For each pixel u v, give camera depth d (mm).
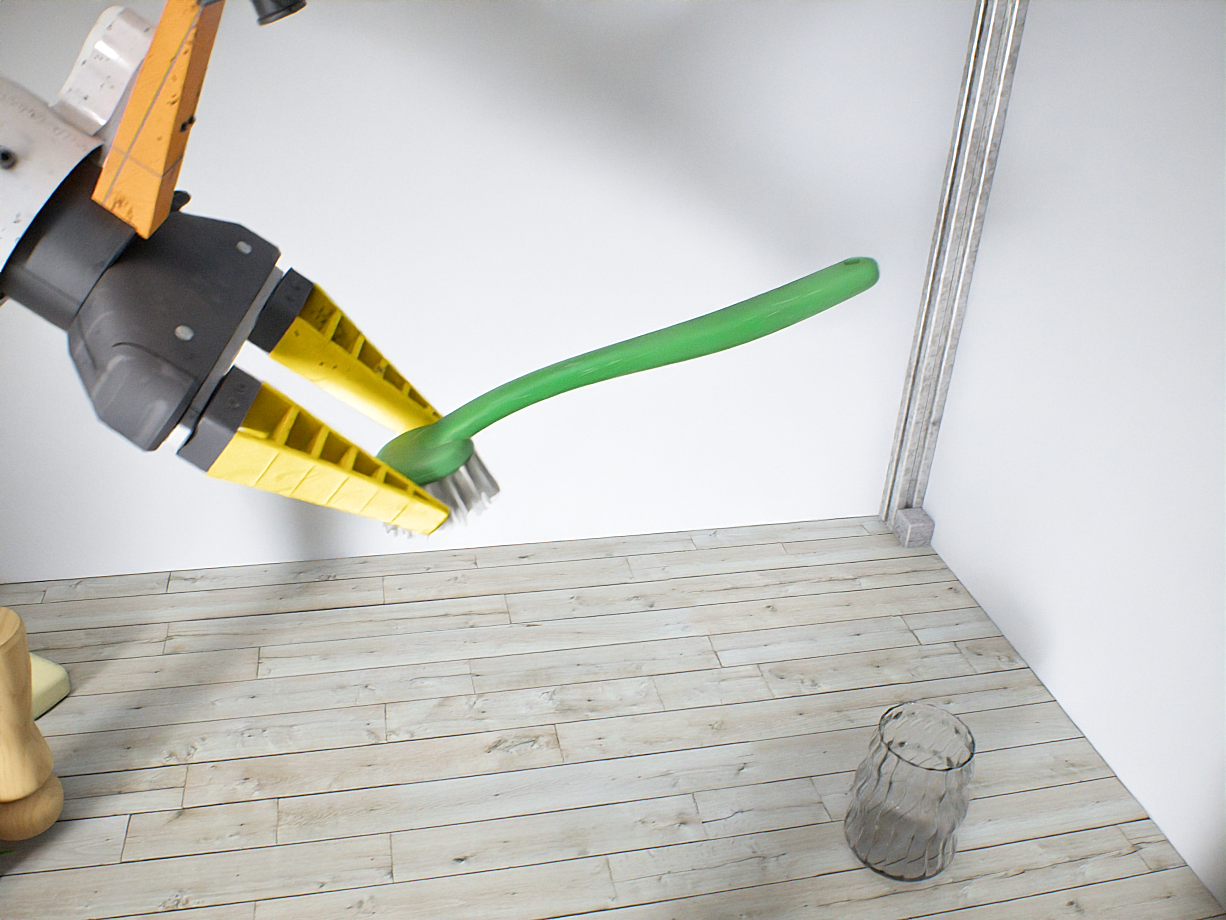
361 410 454
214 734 761
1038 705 831
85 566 906
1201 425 665
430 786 730
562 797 728
